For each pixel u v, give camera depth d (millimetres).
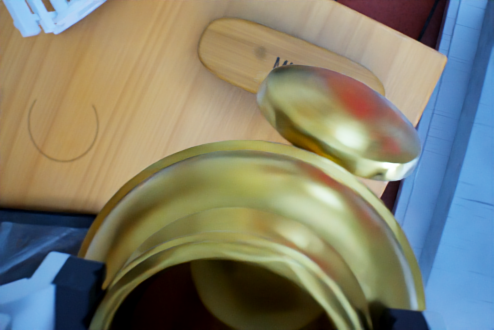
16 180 510
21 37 502
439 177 1099
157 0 490
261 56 443
